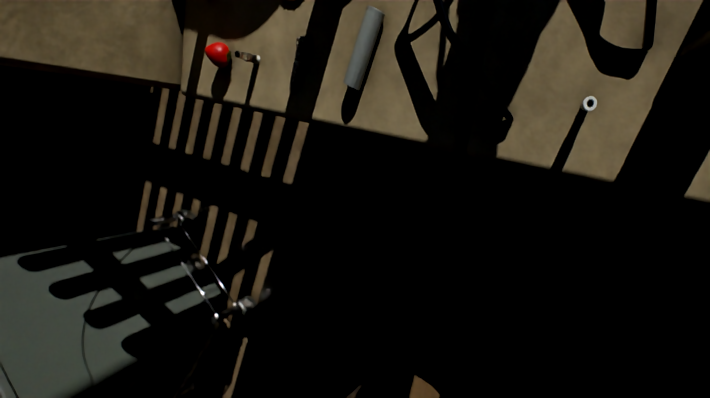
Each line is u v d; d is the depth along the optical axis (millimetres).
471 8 339
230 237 1736
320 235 1523
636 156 296
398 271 1312
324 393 1584
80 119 2156
